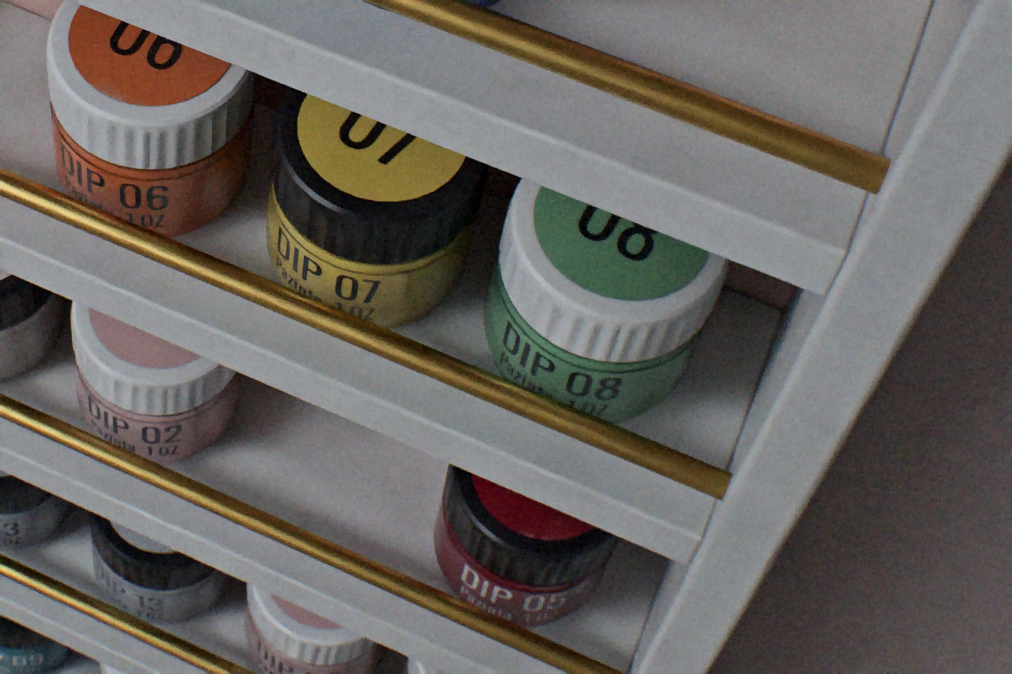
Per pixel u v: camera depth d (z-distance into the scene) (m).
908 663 0.559
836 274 0.334
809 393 0.357
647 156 0.338
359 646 0.586
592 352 0.404
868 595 0.541
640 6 0.358
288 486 0.540
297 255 0.428
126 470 0.521
